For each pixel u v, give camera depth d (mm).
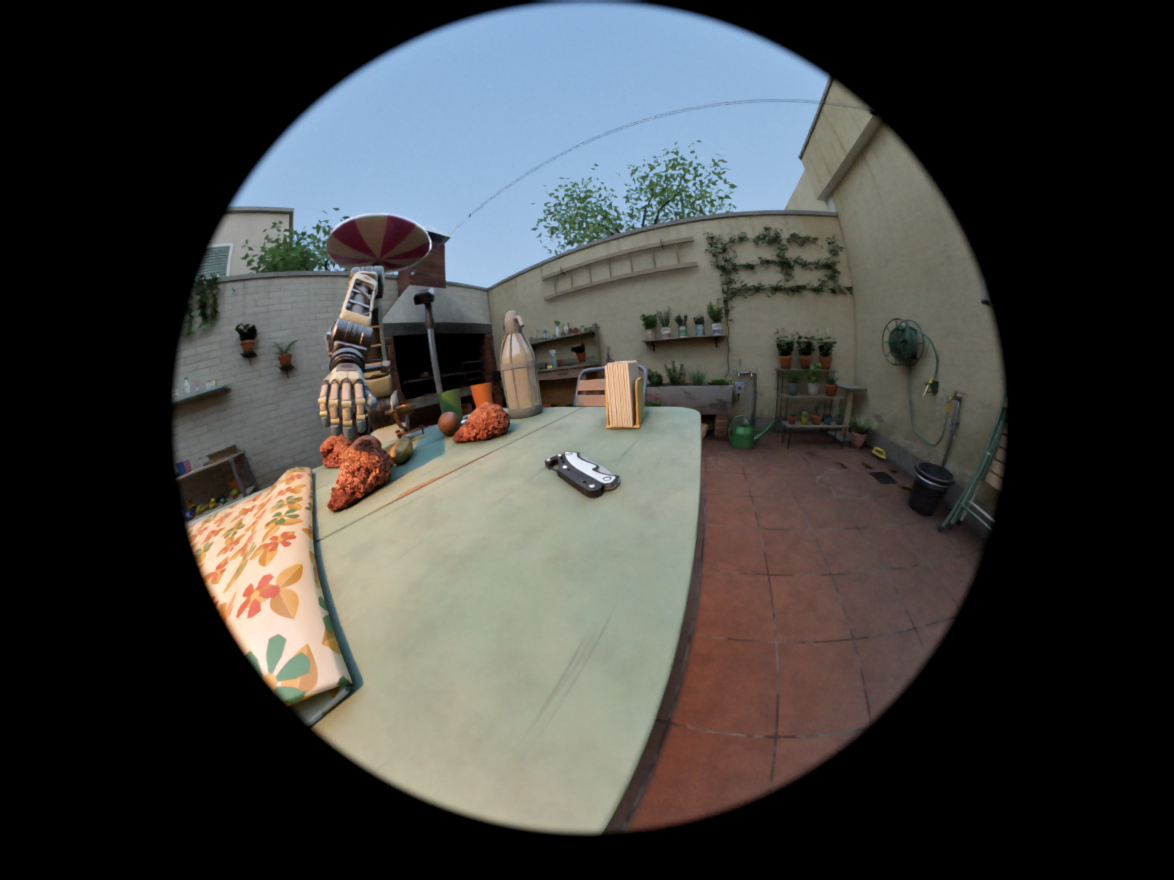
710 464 1622
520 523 176
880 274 765
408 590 98
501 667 63
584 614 94
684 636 503
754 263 1652
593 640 78
